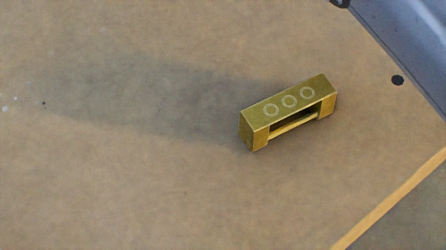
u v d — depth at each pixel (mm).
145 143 733
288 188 720
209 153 731
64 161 724
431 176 1421
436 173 1424
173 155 729
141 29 779
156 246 696
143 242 697
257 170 726
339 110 751
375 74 767
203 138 737
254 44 776
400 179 726
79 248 694
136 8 788
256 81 760
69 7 787
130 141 734
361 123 747
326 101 729
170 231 702
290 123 736
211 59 768
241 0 795
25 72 758
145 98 751
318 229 706
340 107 752
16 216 703
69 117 741
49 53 766
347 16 791
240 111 717
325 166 729
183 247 697
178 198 714
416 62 567
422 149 738
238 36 779
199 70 763
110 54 768
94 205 709
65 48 769
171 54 769
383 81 764
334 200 717
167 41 775
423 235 1378
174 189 717
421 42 560
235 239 701
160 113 745
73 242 695
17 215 703
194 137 737
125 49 770
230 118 745
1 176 717
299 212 712
